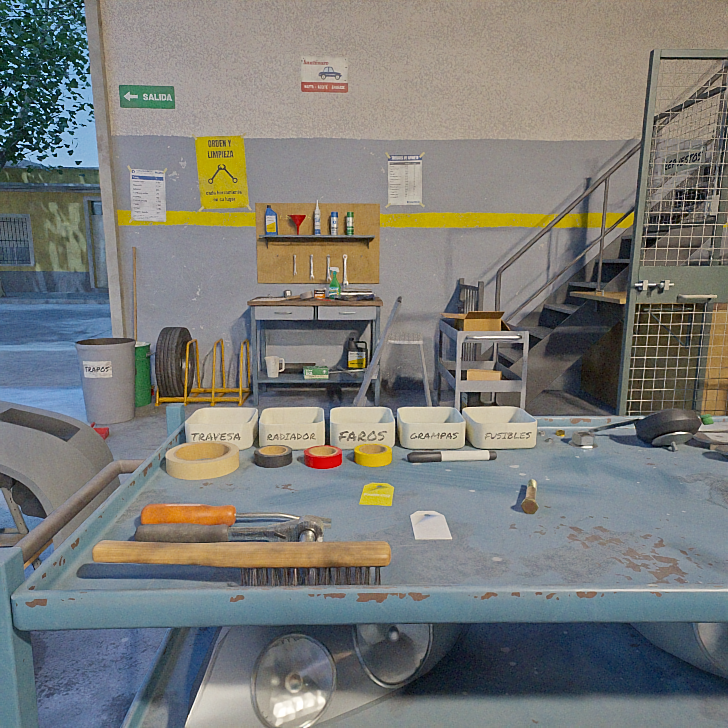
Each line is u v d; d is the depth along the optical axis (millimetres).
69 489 1680
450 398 5180
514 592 503
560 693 828
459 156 5125
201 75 4952
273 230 5063
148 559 524
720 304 3613
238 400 4916
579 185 5198
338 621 503
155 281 5256
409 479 809
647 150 2455
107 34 4878
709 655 871
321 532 609
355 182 5142
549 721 778
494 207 5213
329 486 783
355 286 5310
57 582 550
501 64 4997
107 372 4254
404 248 5258
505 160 5141
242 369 4957
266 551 527
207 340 5366
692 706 809
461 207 5205
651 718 787
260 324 5271
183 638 942
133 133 5023
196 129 5029
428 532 651
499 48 4974
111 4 4839
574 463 876
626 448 947
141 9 4850
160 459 856
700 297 2538
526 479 811
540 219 5243
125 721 747
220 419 1018
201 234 5190
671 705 810
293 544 539
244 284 5281
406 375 5475
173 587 544
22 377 6026
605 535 649
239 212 5164
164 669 870
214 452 890
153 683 831
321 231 5192
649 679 858
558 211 5234
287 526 610
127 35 4883
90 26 4790
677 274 2561
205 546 534
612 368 4865
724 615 511
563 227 5261
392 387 5493
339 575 547
